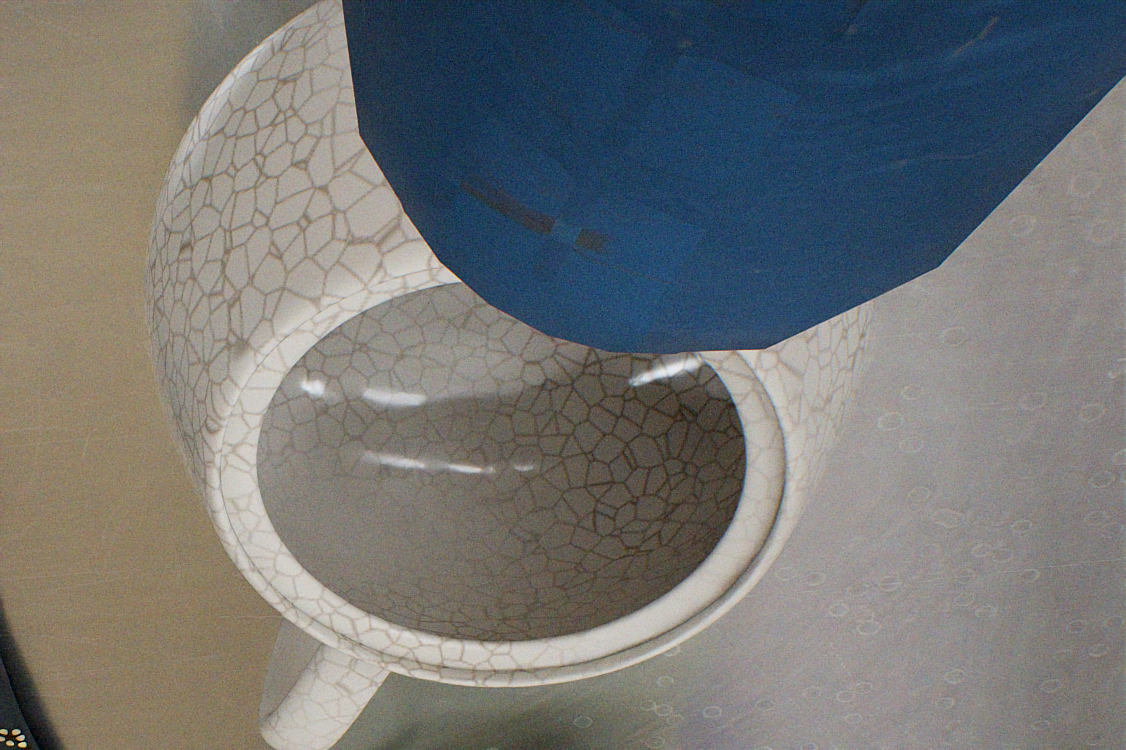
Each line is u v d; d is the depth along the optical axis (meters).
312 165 0.256
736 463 0.329
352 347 0.347
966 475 0.369
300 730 0.334
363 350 0.347
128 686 0.448
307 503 0.346
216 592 0.418
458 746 0.455
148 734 0.463
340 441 0.353
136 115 0.321
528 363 0.346
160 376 0.294
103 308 0.356
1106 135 0.307
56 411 0.378
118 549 0.410
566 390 0.348
